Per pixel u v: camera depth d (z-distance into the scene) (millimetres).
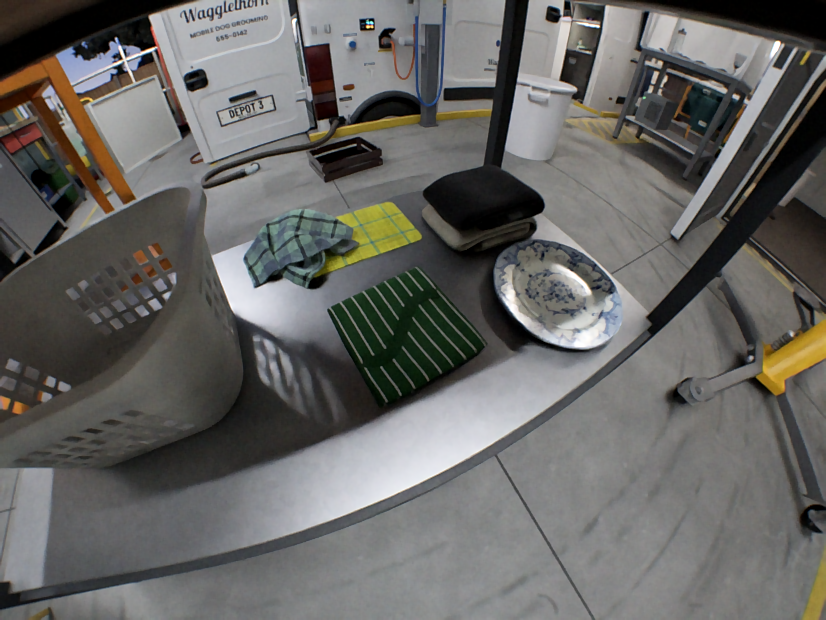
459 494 530
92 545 203
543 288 494
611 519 453
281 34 1342
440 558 444
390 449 337
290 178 1432
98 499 246
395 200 696
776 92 458
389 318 457
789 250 1124
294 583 402
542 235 607
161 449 313
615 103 2887
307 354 426
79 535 206
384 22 1505
